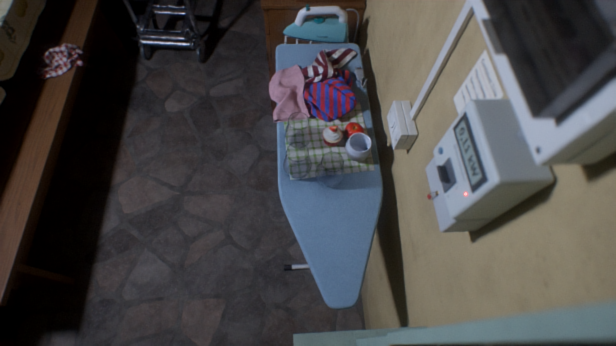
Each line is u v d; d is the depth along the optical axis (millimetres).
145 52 2409
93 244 1870
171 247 1878
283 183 1137
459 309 762
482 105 523
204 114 2285
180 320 1718
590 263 426
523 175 471
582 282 438
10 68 1586
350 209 1105
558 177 471
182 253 1867
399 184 1139
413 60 980
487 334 290
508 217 581
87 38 1962
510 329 259
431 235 897
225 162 2130
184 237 1908
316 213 1094
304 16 1375
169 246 1880
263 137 2223
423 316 968
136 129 2210
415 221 1005
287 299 1784
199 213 1973
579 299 444
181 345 1667
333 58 1357
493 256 628
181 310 1739
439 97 825
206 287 1792
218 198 2019
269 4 1471
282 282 1820
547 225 494
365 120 1266
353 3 1496
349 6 1495
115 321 1702
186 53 2523
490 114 516
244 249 1892
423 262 955
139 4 2738
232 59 2517
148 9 2327
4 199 1495
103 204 1973
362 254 1041
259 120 2283
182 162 2116
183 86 2383
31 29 1724
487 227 644
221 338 1688
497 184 471
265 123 2272
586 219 430
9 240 1417
